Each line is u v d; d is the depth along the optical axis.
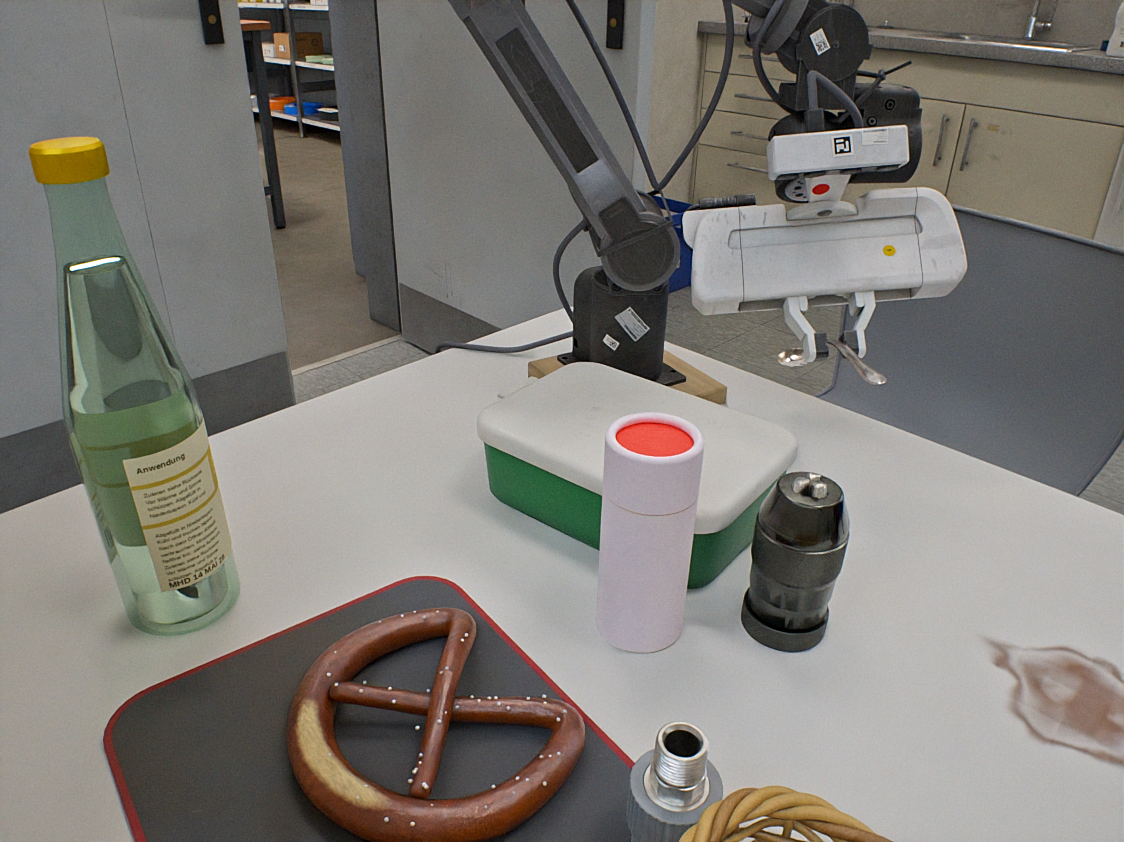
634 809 0.325
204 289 1.861
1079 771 0.384
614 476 0.407
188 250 1.802
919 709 0.419
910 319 1.149
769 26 0.566
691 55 3.186
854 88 0.592
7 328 1.601
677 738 0.326
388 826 0.334
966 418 1.110
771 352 2.595
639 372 0.690
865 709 0.419
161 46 1.608
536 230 1.977
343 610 0.474
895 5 3.176
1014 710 0.417
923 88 2.679
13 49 1.435
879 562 0.525
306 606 0.481
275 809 0.359
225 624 0.466
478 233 2.149
